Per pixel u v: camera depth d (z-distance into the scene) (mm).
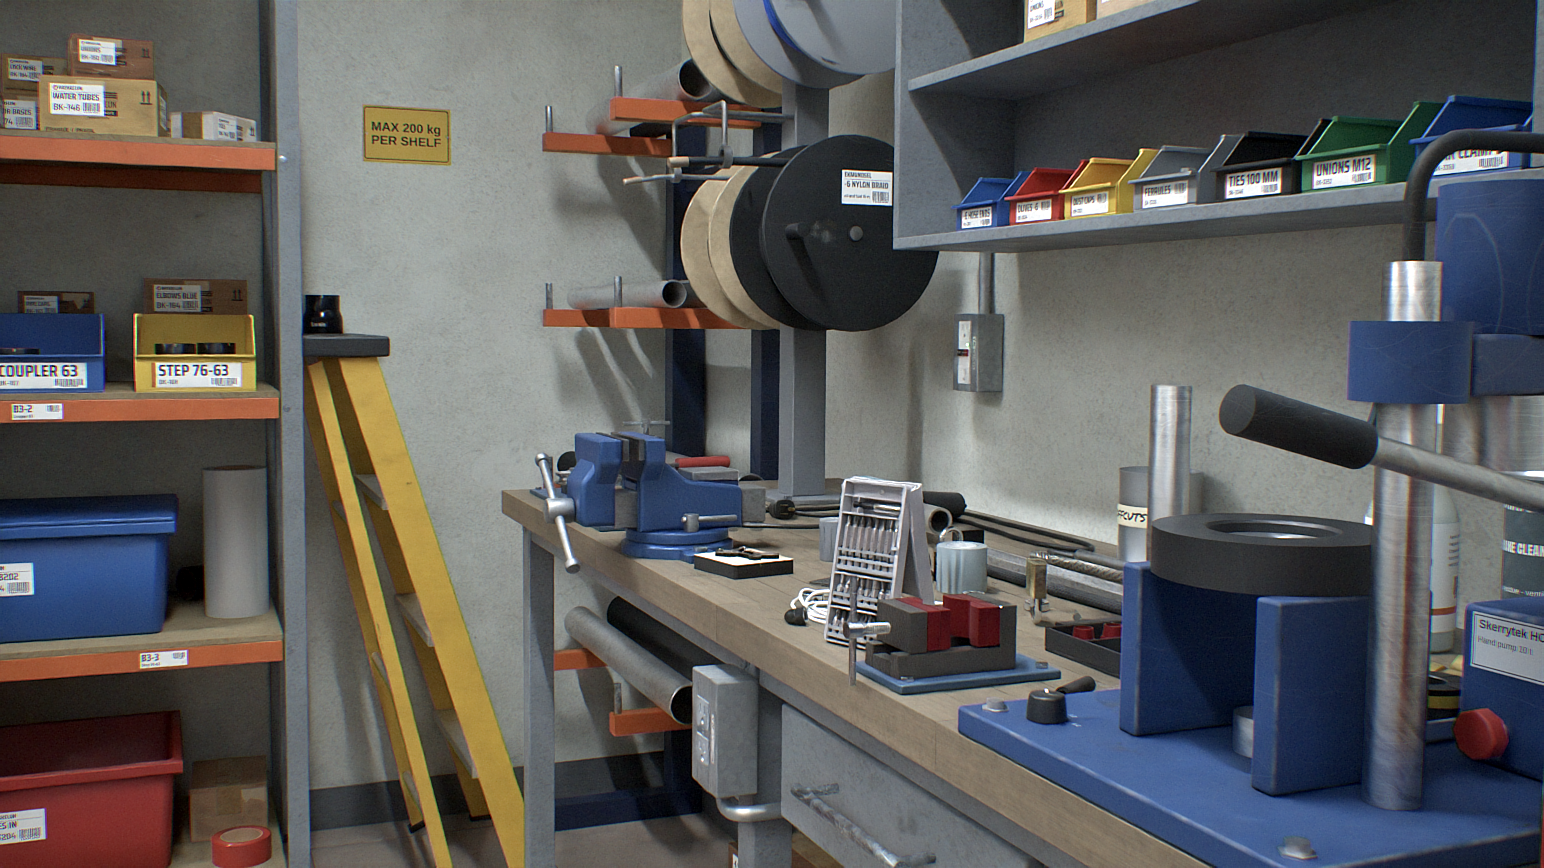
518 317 3455
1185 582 881
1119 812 854
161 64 3117
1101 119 1925
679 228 3374
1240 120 1674
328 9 3240
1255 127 1651
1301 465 1618
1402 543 803
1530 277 833
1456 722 887
